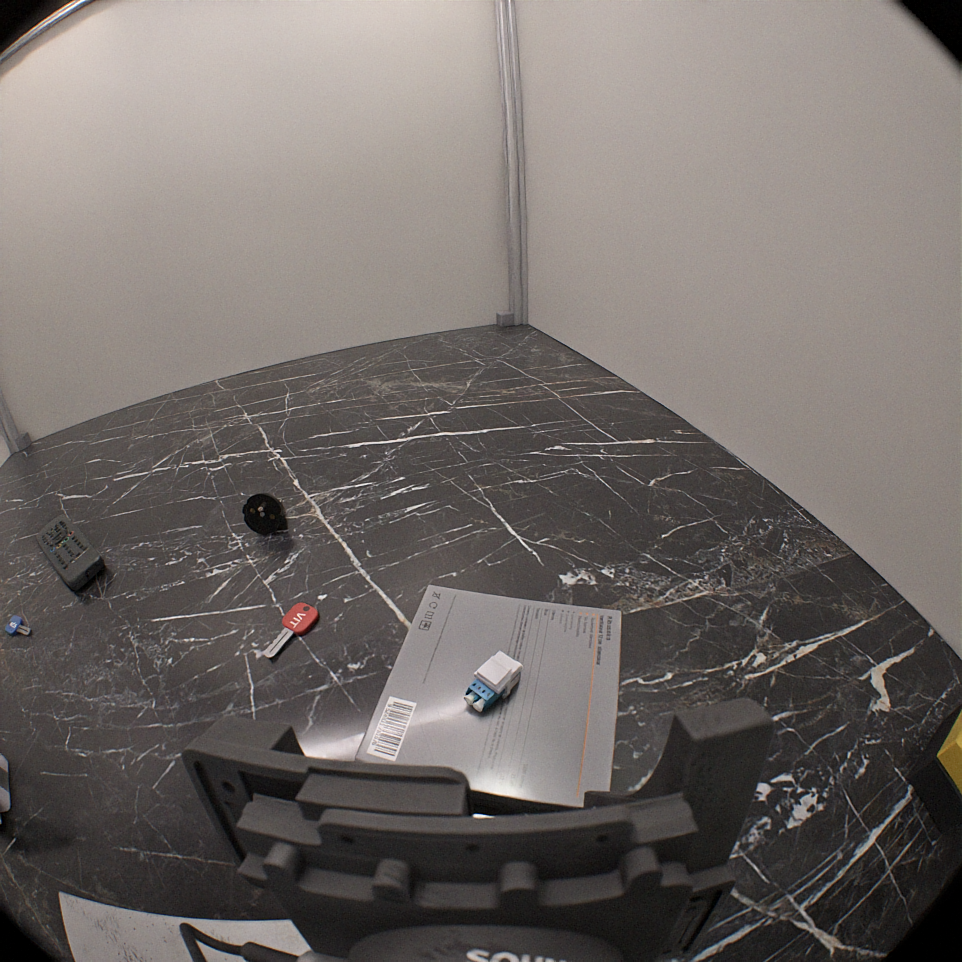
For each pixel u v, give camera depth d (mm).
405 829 52
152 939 83
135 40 321
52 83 276
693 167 363
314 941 50
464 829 52
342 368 723
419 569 336
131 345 650
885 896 72
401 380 655
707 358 449
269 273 690
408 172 670
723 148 314
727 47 235
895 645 215
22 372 560
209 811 67
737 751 66
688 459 441
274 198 619
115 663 248
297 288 723
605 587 309
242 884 138
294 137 568
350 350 806
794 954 73
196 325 686
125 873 121
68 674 230
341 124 582
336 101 553
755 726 66
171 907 113
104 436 598
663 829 52
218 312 691
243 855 70
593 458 452
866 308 242
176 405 668
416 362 718
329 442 510
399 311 814
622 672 249
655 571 317
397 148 638
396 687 221
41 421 627
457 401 581
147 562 344
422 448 485
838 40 127
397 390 624
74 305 558
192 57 402
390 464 462
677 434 486
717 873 66
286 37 446
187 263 620
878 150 165
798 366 331
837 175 215
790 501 370
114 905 98
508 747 189
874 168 178
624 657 258
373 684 253
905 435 234
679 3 242
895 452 247
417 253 763
